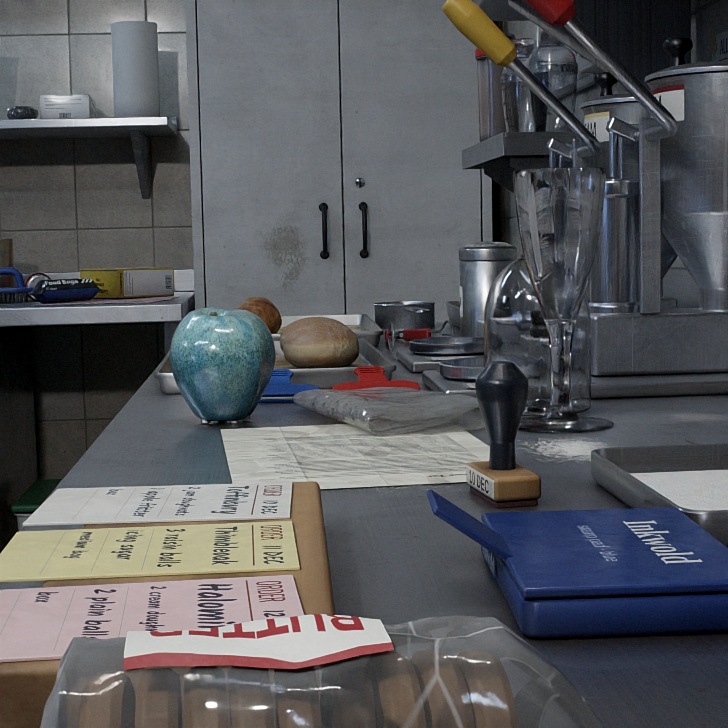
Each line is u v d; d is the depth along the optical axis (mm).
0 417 2960
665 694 381
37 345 3416
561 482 708
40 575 444
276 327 1645
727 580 434
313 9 2941
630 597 434
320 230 2992
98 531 510
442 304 3032
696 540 491
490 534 491
